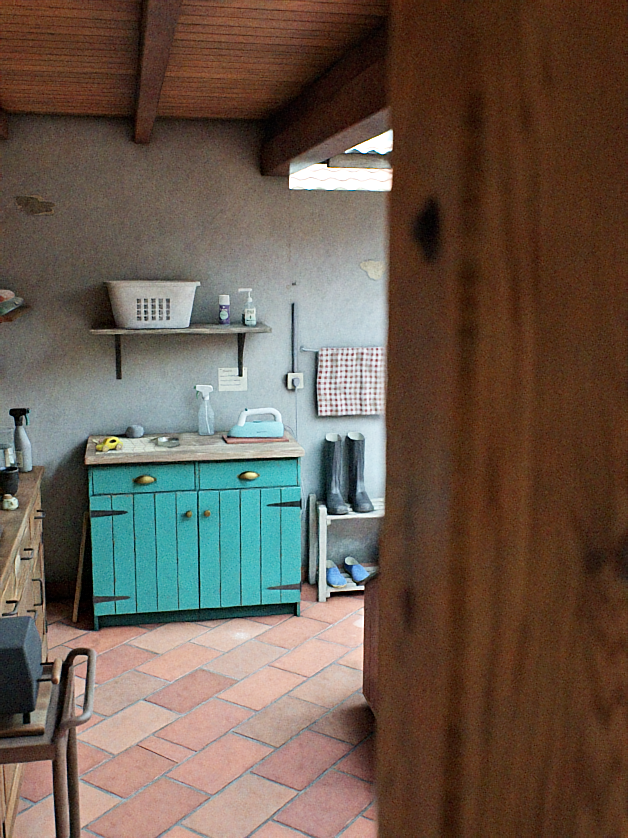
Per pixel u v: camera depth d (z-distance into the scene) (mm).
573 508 489
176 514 4438
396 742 600
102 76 3482
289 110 4094
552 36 442
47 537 4849
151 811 3045
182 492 4426
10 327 4628
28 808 3062
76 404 4757
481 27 438
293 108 3999
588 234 464
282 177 4757
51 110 4339
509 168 450
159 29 2212
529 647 499
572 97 450
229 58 3142
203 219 4717
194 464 4449
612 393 482
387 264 586
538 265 462
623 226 467
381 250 4924
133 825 2970
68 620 4609
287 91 3786
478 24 438
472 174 451
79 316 4683
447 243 477
